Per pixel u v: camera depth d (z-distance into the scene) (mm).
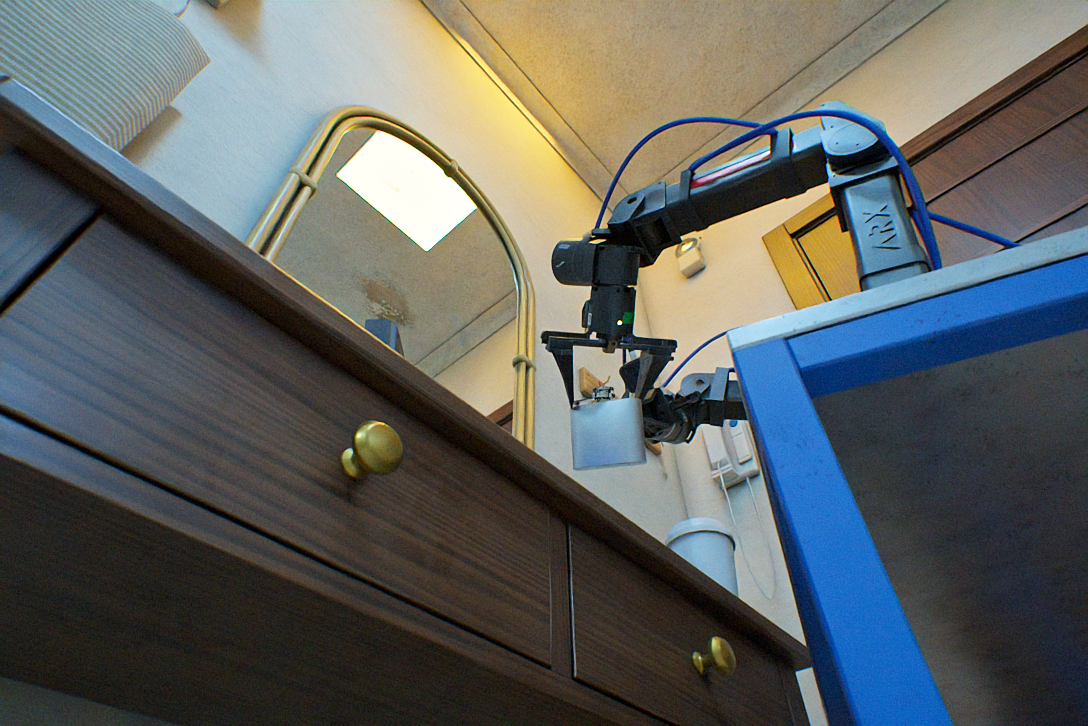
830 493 255
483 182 1586
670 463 1601
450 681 410
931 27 1899
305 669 398
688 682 560
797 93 2149
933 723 192
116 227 346
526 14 2006
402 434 438
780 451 277
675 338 1921
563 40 2057
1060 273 286
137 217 350
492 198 1579
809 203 1840
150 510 287
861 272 538
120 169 342
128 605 341
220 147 906
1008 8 1721
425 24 1849
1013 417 365
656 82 2146
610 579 547
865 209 585
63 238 317
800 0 1978
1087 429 372
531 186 1849
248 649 378
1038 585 496
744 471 1452
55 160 328
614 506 1265
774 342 322
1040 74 1508
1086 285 277
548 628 453
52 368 284
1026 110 1499
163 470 299
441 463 454
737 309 1802
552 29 2035
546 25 2027
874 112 1865
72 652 381
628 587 563
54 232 315
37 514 283
